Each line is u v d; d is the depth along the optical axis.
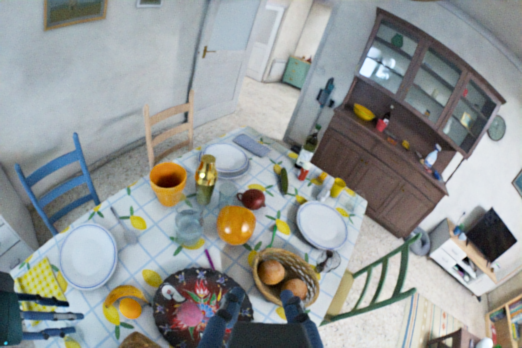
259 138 1.284
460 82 1.018
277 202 0.938
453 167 1.643
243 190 0.936
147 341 0.363
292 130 2.747
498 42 0.621
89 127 1.351
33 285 0.308
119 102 1.514
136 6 0.979
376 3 1.311
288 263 0.704
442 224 1.923
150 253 0.605
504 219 1.247
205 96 2.376
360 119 1.889
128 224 0.648
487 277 1.294
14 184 0.779
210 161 0.685
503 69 0.731
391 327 1.226
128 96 1.566
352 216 1.003
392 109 1.851
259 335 0.066
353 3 1.452
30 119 0.757
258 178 1.019
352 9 1.505
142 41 1.298
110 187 1.557
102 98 1.320
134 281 0.515
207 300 0.544
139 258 0.577
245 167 1.021
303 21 4.143
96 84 1.183
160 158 1.163
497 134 1.077
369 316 1.304
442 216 1.942
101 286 0.452
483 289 1.357
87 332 0.323
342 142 1.973
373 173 1.913
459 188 1.665
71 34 0.706
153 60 1.546
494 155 1.190
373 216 2.169
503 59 0.677
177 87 2.047
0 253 0.450
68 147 1.227
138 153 1.961
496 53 0.711
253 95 3.890
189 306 0.458
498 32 0.525
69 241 0.482
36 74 0.636
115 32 1.018
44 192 1.122
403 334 1.161
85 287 0.407
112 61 1.183
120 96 1.484
